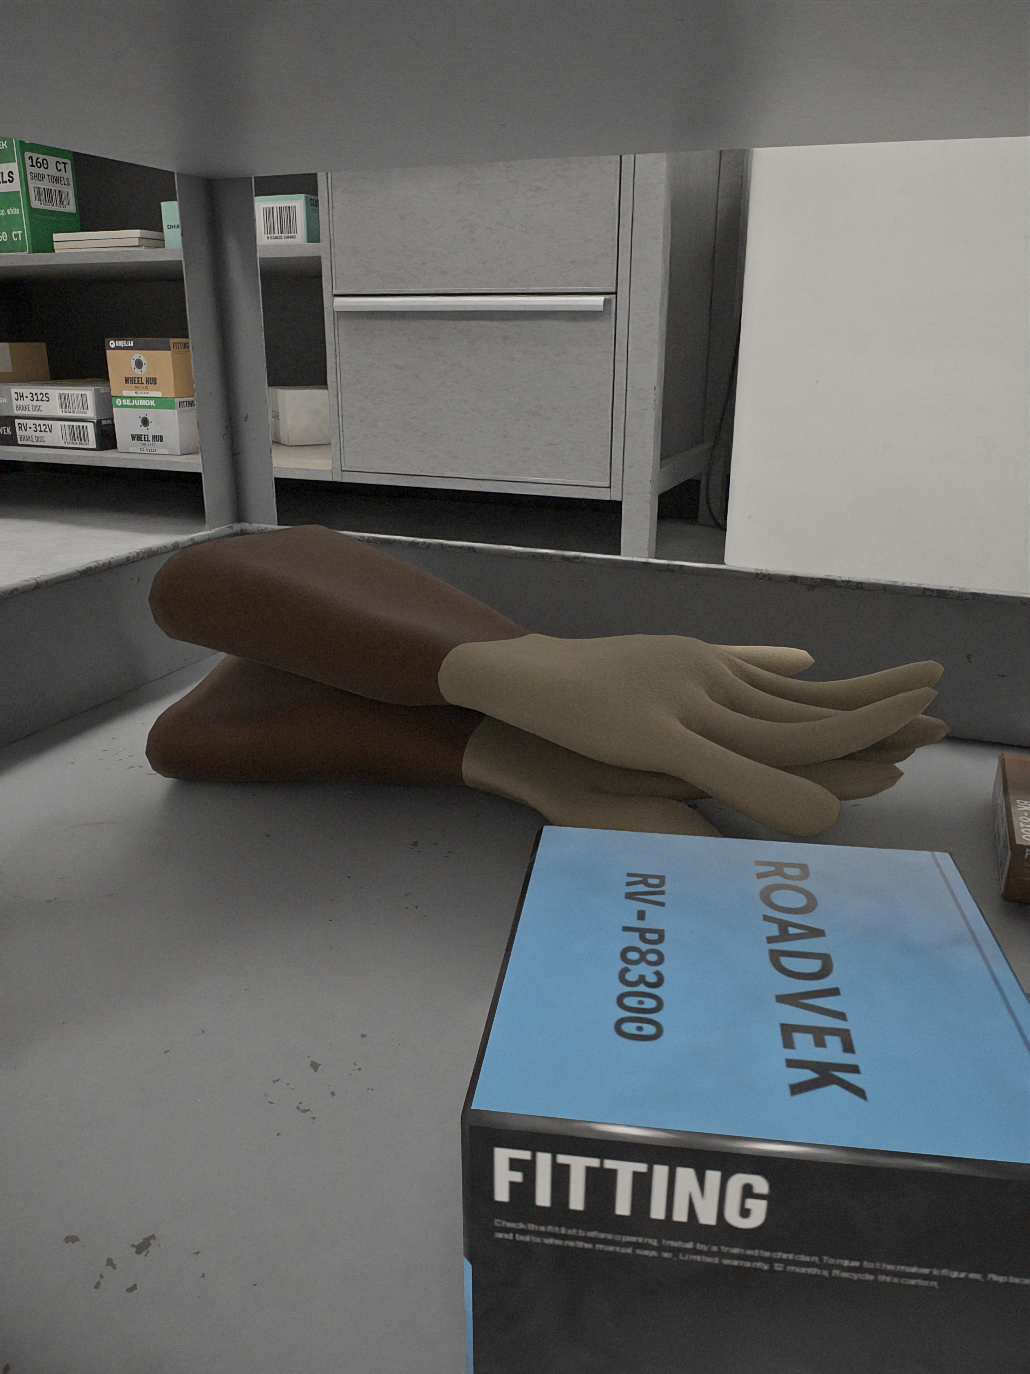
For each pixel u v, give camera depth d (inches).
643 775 17.17
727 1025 7.24
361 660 17.32
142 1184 10.24
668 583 23.39
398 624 17.48
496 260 57.70
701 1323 6.70
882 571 55.21
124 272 78.87
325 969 13.80
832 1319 6.54
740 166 71.24
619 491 59.16
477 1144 6.44
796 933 8.37
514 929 8.45
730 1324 6.67
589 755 15.76
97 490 95.37
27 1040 12.31
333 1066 11.96
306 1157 10.62
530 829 17.77
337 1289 9.13
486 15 11.80
